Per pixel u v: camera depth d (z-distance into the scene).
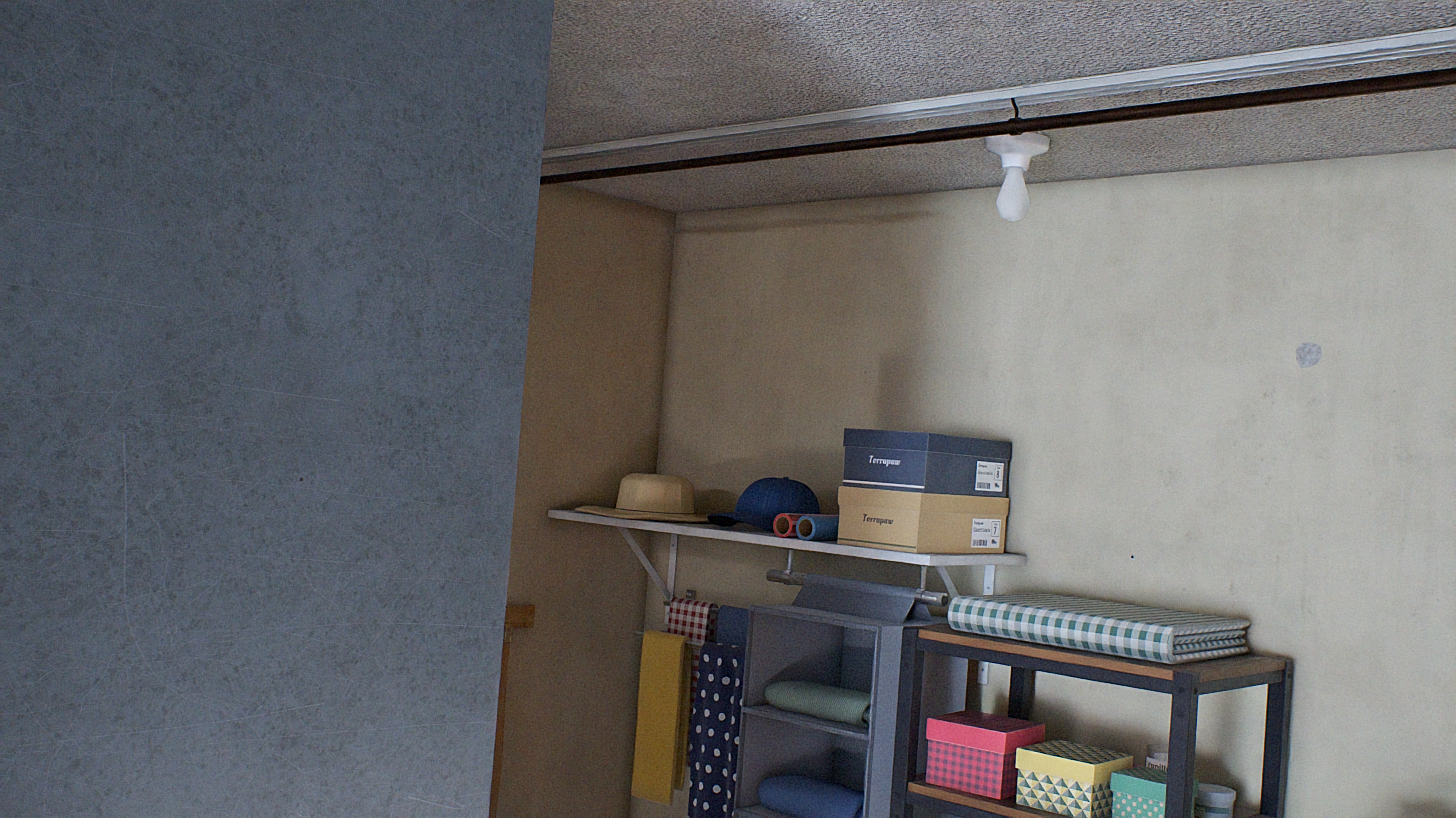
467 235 1.314
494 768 3.098
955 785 2.404
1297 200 2.505
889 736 2.529
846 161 2.784
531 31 1.363
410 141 1.265
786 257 3.278
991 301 2.904
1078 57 1.996
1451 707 2.279
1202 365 2.597
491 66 1.329
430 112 1.280
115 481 1.078
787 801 2.619
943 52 2.020
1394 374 2.375
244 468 1.156
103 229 1.065
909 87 2.217
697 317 3.451
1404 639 2.333
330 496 1.216
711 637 3.249
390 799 1.272
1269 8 1.740
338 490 1.222
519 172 1.357
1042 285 2.829
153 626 1.104
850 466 2.700
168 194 1.102
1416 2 1.682
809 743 2.838
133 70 1.079
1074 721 2.711
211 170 1.127
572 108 2.520
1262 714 2.477
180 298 1.112
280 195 1.172
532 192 1.370
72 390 1.052
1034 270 2.843
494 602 1.352
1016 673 2.722
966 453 2.694
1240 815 2.372
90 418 1.063
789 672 2.784
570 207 3.270
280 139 1.171
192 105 1.114
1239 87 2.083
